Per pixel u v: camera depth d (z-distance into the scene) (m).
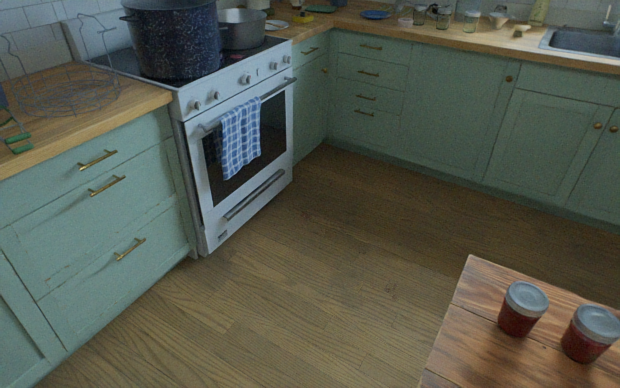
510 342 0.807
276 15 2.364
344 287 1.866
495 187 2.337
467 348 0.796
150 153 1.499
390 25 2.205
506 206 2.370
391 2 2.654
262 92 1.877
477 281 0.935
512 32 2.117
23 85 1.339
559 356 0.784
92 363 1.549
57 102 1.349
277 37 1.968
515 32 2.039
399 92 2.351
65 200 1.262
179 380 1.498
